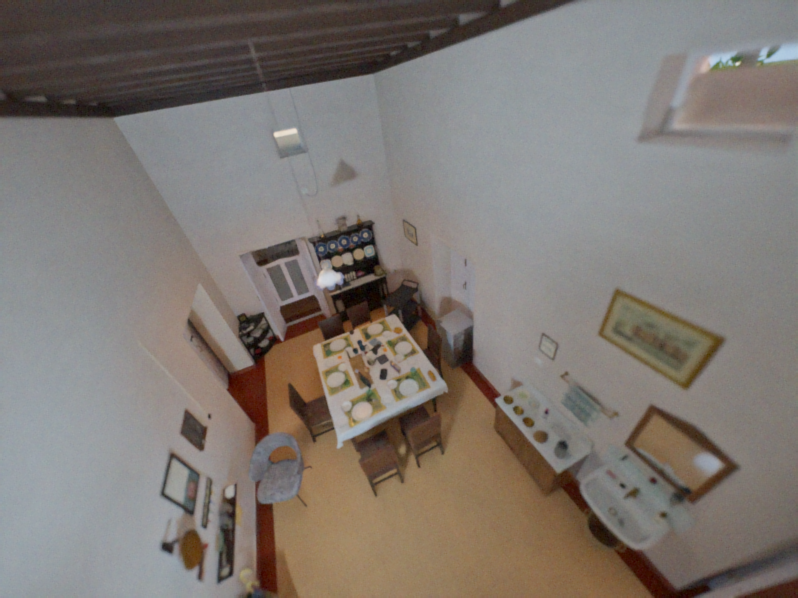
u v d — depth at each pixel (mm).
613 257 2034
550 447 2974
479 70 2562
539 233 2574
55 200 2240
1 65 1426
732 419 1712
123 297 2603
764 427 1587
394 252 6392
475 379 4695
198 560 2192
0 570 1209
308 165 4843
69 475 1609
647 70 1522
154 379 2607
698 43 1326
